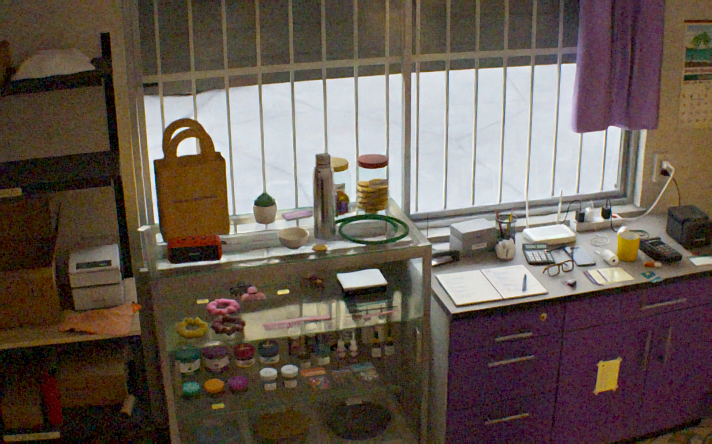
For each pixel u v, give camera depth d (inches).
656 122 139.38
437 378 125.66
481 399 123.60
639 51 134.08
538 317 121.29
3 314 109.37
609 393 129.99
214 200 118.15
